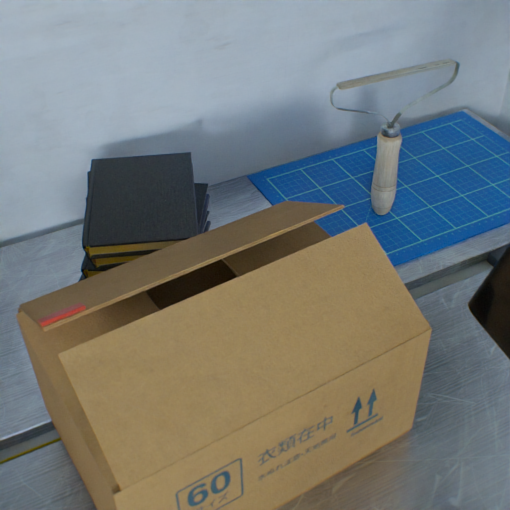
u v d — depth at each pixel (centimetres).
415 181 96.1
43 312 55.8
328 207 62.9
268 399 52.2
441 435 66.2
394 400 61.6
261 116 96.6
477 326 76.4
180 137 92.6
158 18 81.9
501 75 113.5
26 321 59.3
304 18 90.8
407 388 61.6
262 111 96.2
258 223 64.6
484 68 110.9
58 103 82.3
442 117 108.5
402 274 82.7
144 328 52.0
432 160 99.8
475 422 67.2
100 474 49.6
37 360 58.4
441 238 87.0
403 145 102.8
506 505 60.8
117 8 79.1
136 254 72.0
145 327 52.0
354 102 102.7
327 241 58.6
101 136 87.3
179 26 83.7
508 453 64.7
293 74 95.0
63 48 78.9
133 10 80.0
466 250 85.7
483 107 115.9
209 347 52.6
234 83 91.6
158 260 61.7
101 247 71.4
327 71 97.3
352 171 98.0
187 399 50.7
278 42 91.1
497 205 91.8
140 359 51.0
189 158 82.0
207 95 90.8
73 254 86.2
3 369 72.8
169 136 91.7
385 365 57.3
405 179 96.4
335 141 105.4
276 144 100.6
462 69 108.8
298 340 54.6
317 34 93.1
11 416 68.5
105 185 78.2
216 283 71.7
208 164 97.2
